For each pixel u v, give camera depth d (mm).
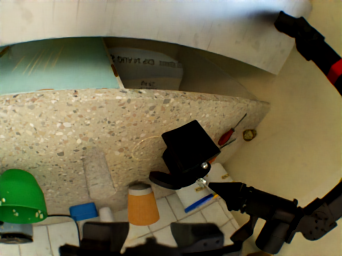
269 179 608
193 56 924
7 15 87
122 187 447
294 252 436
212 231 120
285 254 474
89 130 231
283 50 411
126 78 771
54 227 437
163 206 710
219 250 110
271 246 200
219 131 468
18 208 197
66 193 330
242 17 257
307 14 310
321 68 231
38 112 160
